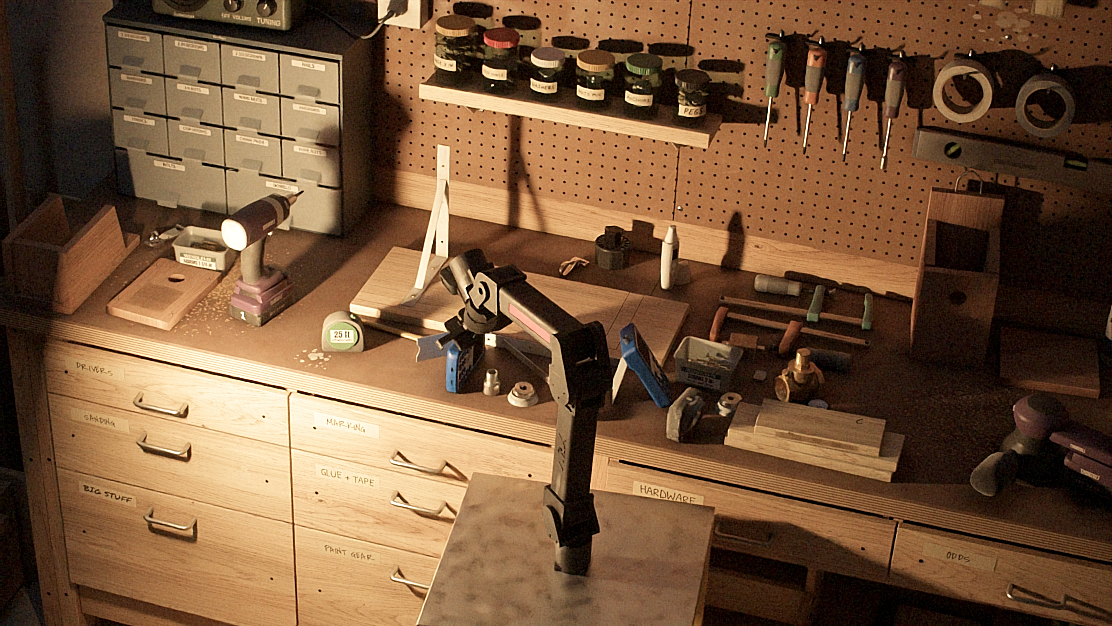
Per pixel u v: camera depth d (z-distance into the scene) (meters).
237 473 3.882
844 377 3.731
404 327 3.811
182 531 4.008
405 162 4.145
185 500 3.962
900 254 3.914
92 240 3.823
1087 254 3.793
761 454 3.514
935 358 3.785
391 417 3.704
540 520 3.470
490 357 3.737
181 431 3.870
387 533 3.845
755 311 3.914
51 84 4.350
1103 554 3.359
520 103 3.858
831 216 3.917
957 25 3.639
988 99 3.621
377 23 3.997
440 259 3.986
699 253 4.053
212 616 4.108
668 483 3.586
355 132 4.021
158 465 3.935
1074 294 3.844
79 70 4.309
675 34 3.818
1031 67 3.636
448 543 3.405
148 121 4.071
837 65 3.751
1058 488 3.463
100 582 4.159
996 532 3.401
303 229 4.099
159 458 3.925
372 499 3.812
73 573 4.170
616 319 3.832
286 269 3.840
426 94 3.910
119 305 3.797
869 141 3.811
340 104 3.920
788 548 3.581
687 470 3.526
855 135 3.813
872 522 3.498
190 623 4.184
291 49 3.885
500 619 3.246
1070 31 3.579
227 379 3.784
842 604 4.247
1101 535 3.354
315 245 4.055
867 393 3.689
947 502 3.417
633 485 3.610
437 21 3.883
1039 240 3.809
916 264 3.915
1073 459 3.412
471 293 3.344
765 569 4.337
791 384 3.616
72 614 4.266
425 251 3.893
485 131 4.051
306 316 3.829
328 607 3.994
